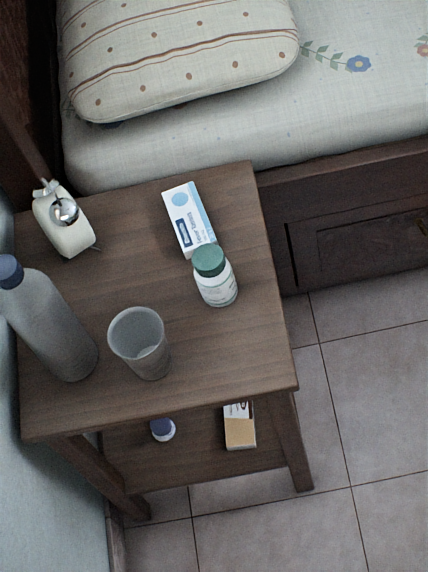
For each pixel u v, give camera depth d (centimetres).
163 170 139.5
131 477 145.6
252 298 116.0
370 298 173.1
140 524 160.1
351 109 134.4
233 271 118.7
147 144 138.1
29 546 111.2
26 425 113.7
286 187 141.0
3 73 130.3
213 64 131.4
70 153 141.4
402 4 141.8
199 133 137.1
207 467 143.7
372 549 148.7
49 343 104.9
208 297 114.0
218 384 110.9
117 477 141.3
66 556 125.4
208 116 137.6
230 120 136.7
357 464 157.0
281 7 134.3
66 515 130.3
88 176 140.1
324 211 148.5
